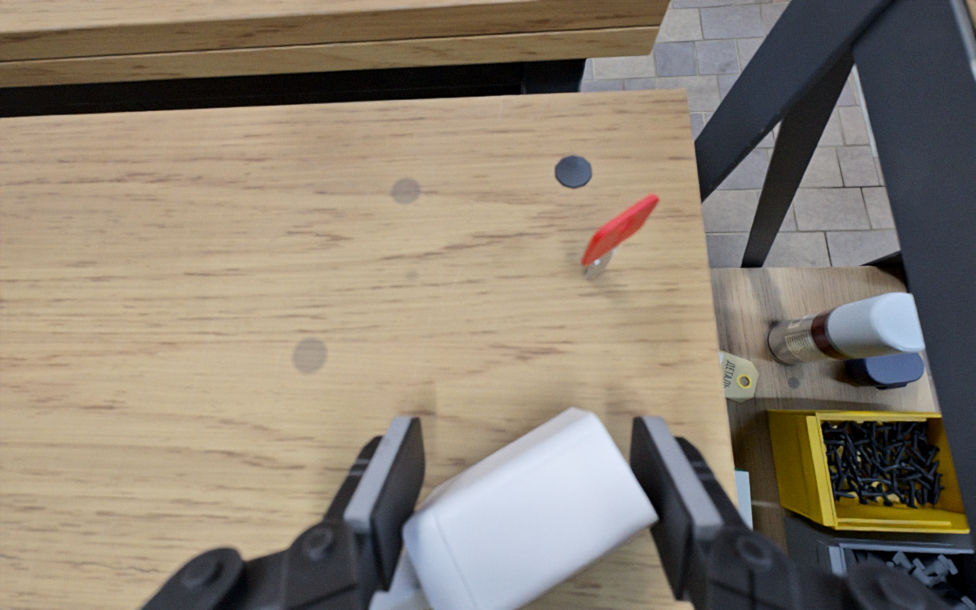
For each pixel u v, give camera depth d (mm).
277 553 77
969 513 101
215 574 67
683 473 86
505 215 158
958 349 103
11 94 272
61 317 161
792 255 1001
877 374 412
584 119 166
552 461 92
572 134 165
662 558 89
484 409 141
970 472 101
